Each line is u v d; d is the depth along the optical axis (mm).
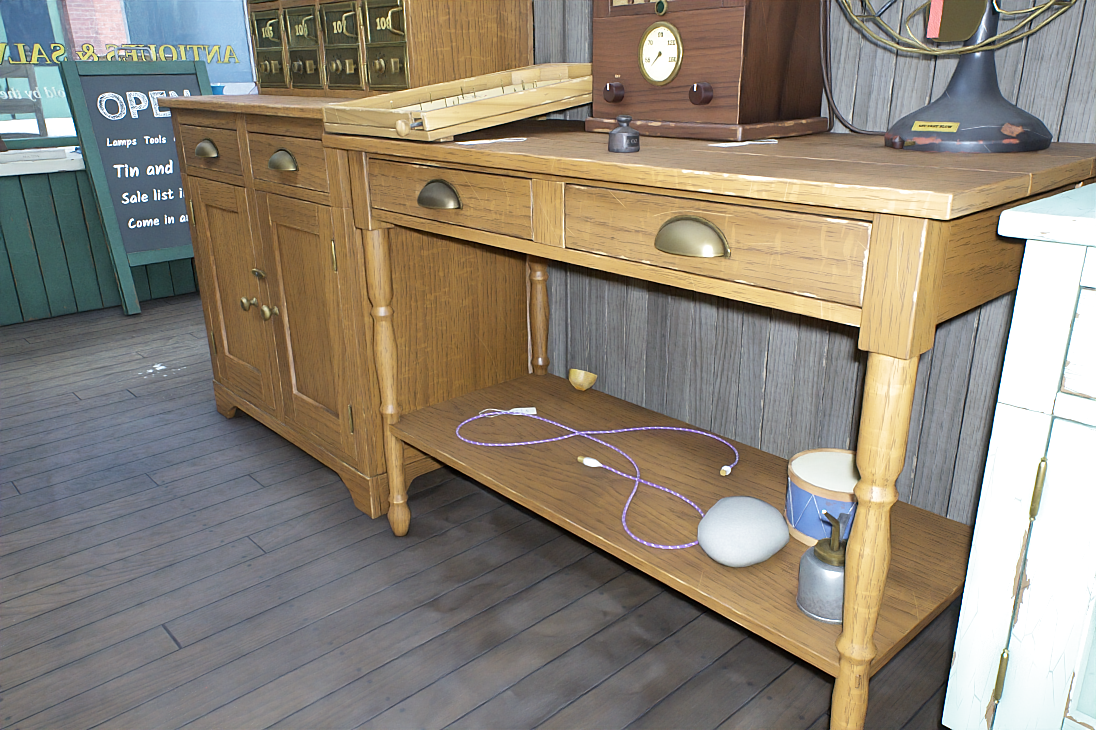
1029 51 1075
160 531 1685
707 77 1140
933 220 732
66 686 1270
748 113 1126
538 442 1473
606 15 1257
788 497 1190
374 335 1513
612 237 1013
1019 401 758
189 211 2070
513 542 1620
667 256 957
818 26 1172
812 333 1402
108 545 1640
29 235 3033
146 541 1650
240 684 1264
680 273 948
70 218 3105
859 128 1260
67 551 1623
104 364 2644
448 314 1733
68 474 1930
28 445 2084
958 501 1285
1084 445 728
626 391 1766
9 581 1533
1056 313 719
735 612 1020
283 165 1593
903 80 1197
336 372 1684
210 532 1677
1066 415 733
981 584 826
